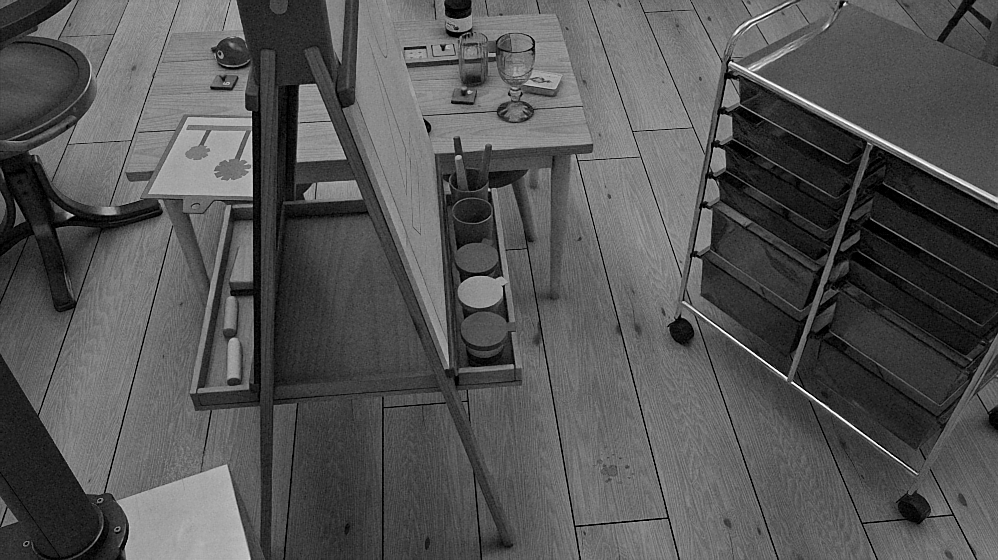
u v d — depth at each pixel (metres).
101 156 2.670
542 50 2.123
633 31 3.183
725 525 1.786
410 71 2.059
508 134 1.881
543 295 2.247
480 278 1.528
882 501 1.823
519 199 2.281
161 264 2.335
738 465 1.886
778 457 1.900
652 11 3.286
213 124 1.906
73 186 2.568
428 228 1.445
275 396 1.424
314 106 1.959
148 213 2.455
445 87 2.011
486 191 1.672
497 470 1.881
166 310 2.216
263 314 1.242
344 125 1.040
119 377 2.065
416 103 1.630
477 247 1.584
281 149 1.501
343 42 1.078
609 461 1.895
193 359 2.102
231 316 1.534
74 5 3.340
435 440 1.935
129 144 2.712
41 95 2.062
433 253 1.442
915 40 1.669
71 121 2.006
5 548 0.776
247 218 1.743
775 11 1.636
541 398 2.016
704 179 1.814
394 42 1.505
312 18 0.948
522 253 2.358
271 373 1.332
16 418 0.650
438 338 1.316
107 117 2.815
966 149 1.427
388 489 1.849
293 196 1.734
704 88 2.918
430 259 1.396
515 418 1.976
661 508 1.814
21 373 2.074
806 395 1.869
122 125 2.784
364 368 1.477
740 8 3.299
